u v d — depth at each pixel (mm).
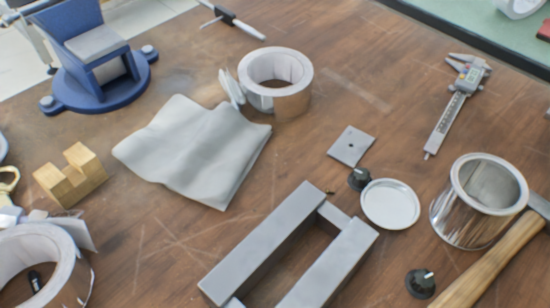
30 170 501
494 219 391
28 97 584
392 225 461
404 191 491
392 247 444
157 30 695
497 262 414
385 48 674
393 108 584
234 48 667
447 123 559
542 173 513
